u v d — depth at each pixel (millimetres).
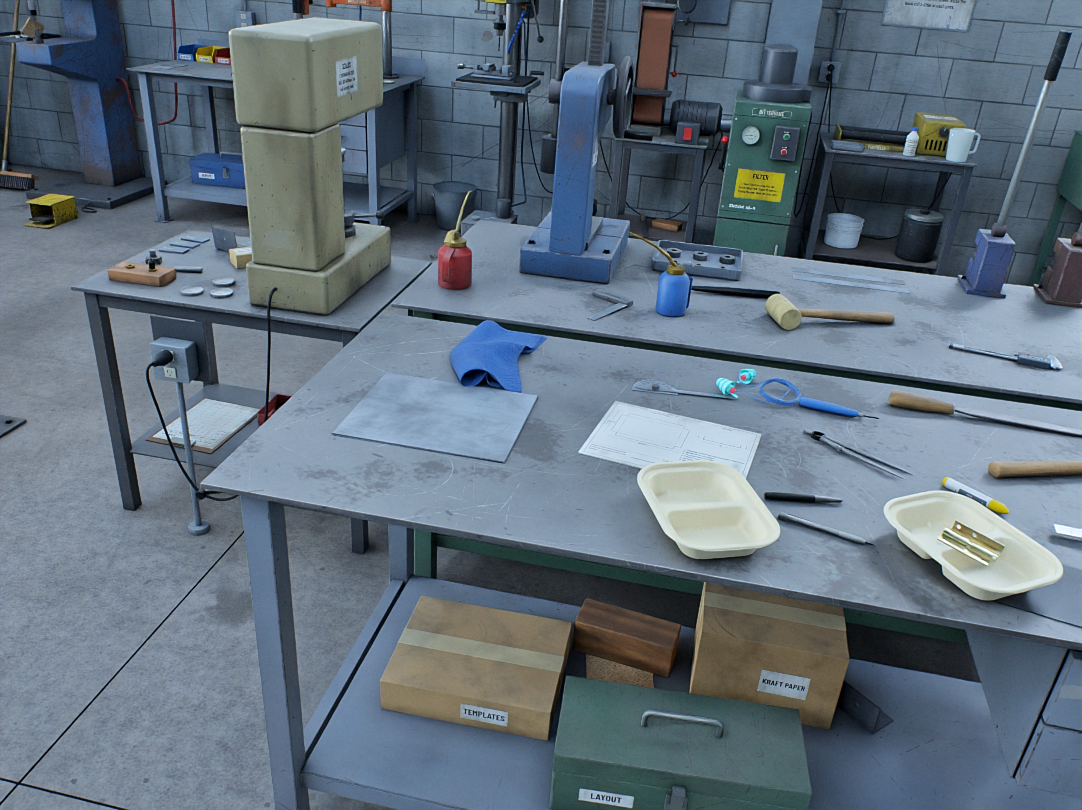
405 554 2228
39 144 6328
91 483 2913
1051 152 4979
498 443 1539
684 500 1418
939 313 2261
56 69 5336
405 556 2231
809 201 5198
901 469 1541
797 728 1709
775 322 2136
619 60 5254
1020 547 1302
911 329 2149
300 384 3630
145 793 1898
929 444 1637
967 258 5321
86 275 4569
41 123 6252
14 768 1933
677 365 1881
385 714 1871
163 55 5842
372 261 2606
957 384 1893
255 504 1429
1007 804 1764
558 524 1341
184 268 2588
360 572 2593
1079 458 1624
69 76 5592
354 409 1617
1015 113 4933
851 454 1574
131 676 2187
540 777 1754
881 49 4936
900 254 4852
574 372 1820
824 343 2038
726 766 1619
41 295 4298
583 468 1489
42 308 4159
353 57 2290
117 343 3871
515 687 1853
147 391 3498
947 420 1728
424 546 2449
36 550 2593
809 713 1898
